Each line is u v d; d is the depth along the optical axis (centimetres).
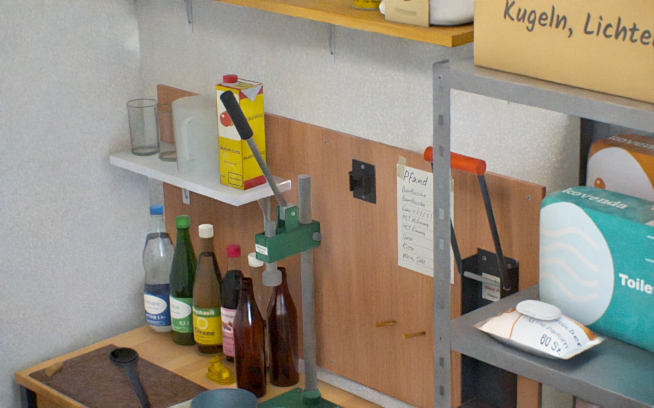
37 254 354.7
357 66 310.0
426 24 261.2
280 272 312.6
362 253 320.4
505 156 287.0
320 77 318.7
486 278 290.5
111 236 368.1
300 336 341.9
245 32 332.6
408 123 303.4
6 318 352.6
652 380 231.2
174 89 353.7
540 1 224.8
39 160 349.5
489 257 293.8
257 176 327.1
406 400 321.4
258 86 321.7
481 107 288.4
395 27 263.9
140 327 371.6
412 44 297.4
